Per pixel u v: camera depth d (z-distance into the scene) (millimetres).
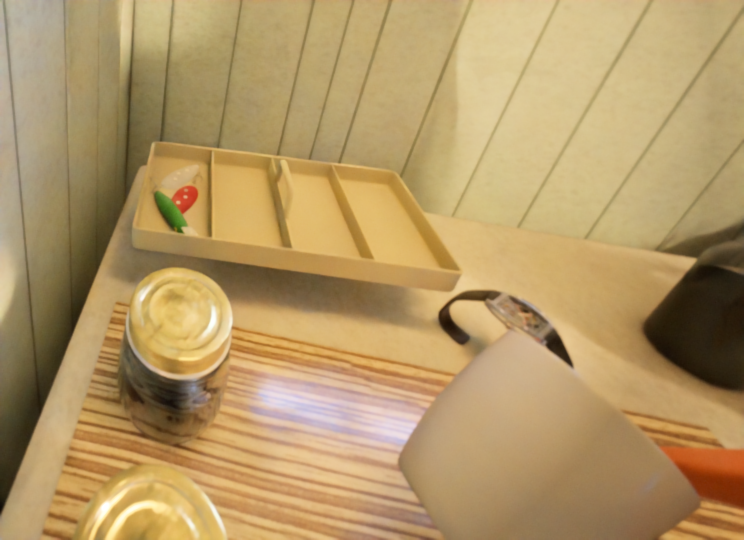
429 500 209
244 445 299
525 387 210
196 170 493
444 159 621
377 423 319
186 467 285
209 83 635
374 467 293
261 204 448
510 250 503
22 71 294
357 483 284
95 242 587
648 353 393
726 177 561
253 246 365
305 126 638
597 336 405
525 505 189
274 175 470
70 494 267
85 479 275
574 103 556
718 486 190
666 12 496
